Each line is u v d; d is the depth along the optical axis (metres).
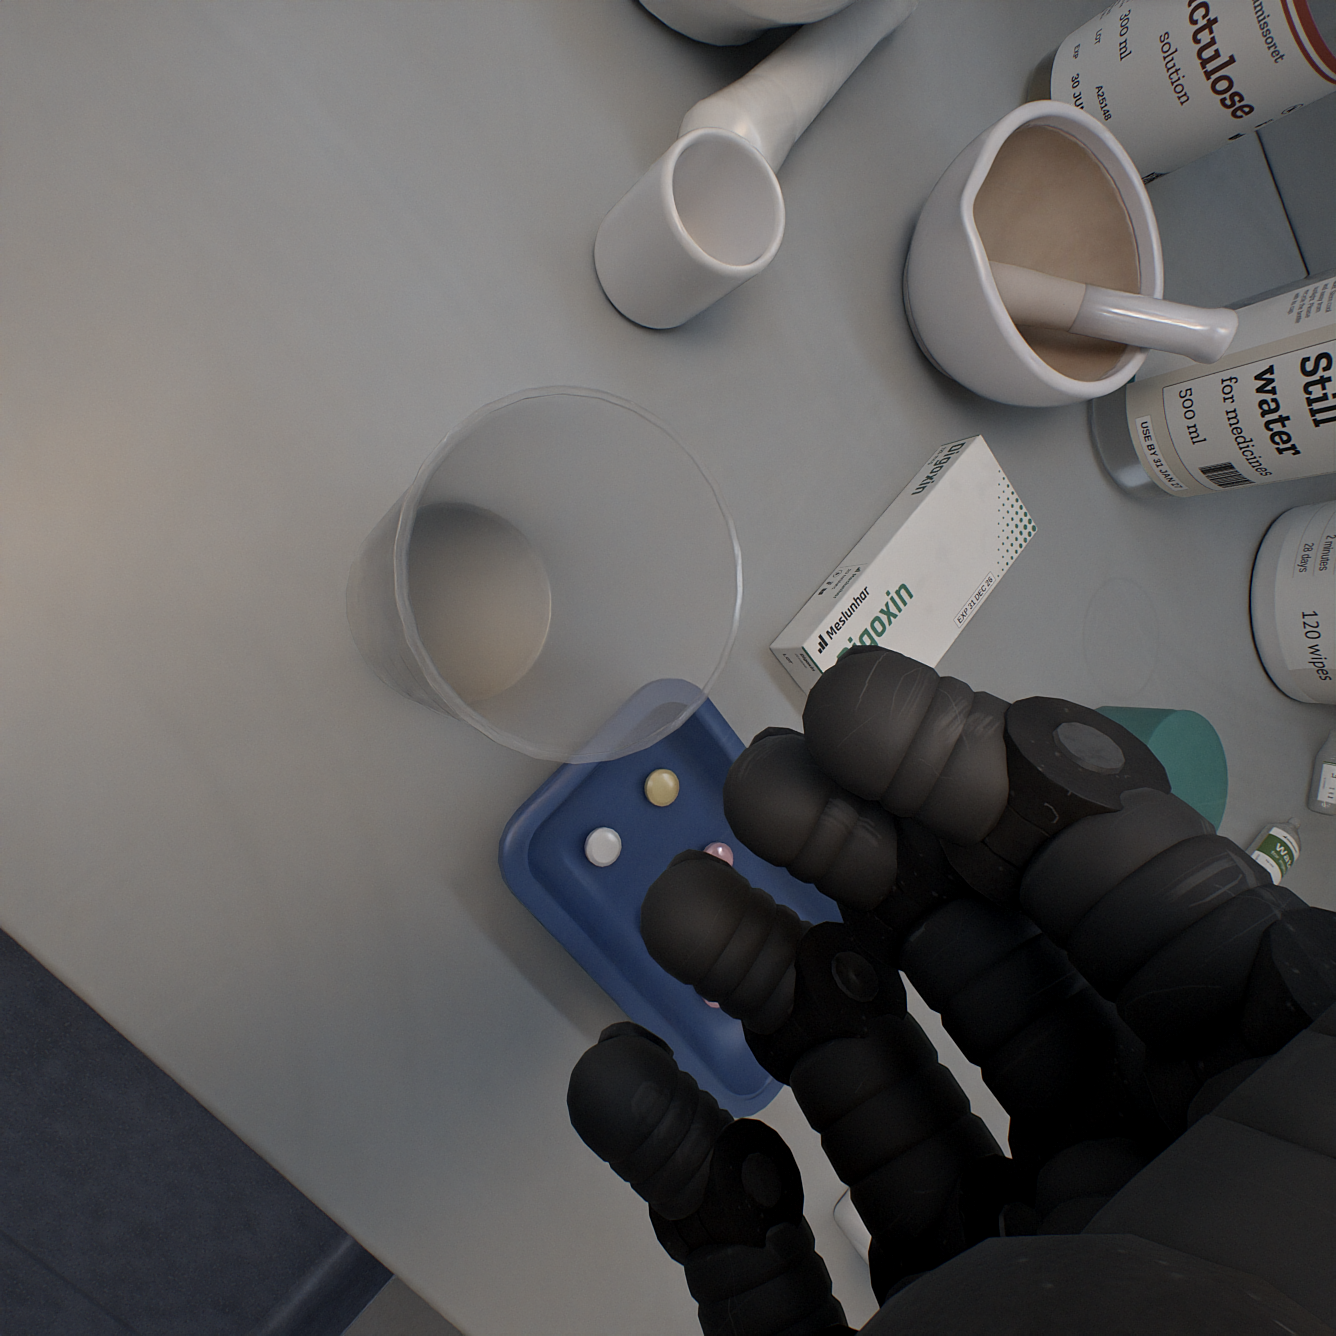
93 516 0.203
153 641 0.209
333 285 0.229
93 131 0.203
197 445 0.213
